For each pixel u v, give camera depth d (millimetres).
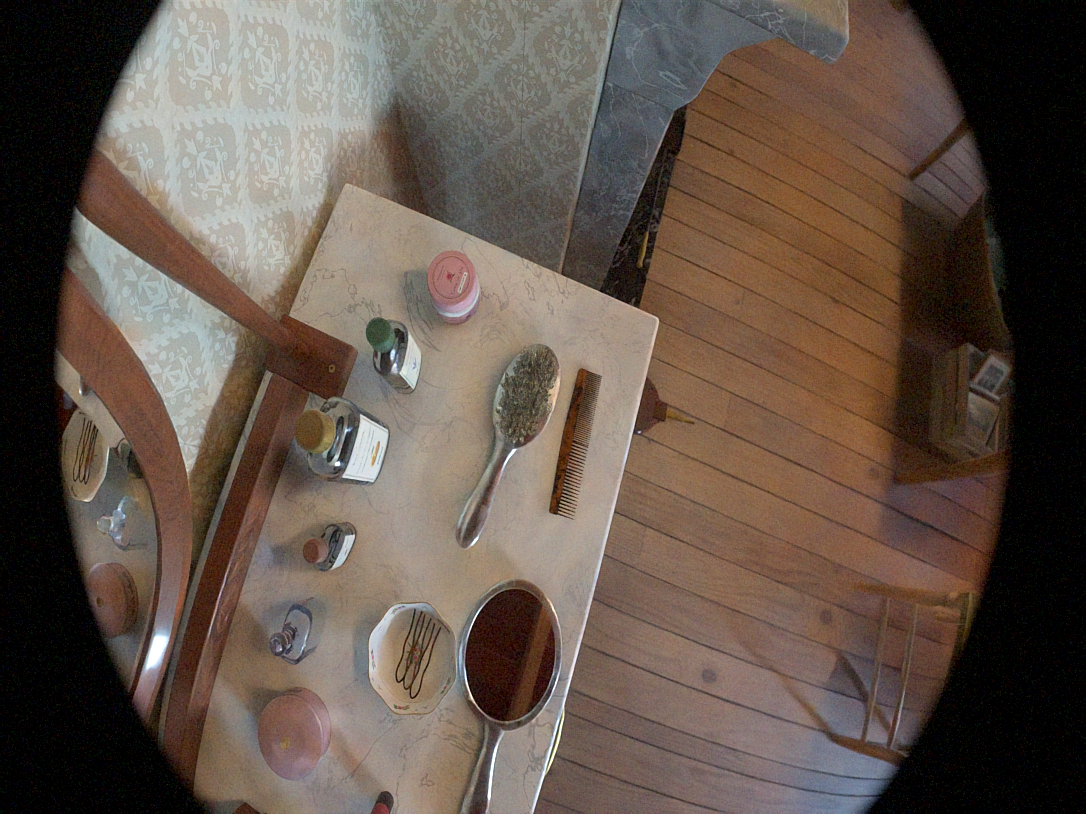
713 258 1421
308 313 522
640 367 534
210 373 438
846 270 1450
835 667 1185
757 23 389
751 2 374
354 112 563
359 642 454
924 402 1372
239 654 441
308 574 464
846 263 1455
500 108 599
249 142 400
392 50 573
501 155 685
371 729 437
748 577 1227
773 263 1433
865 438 1332
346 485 486
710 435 1303
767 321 1389
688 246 1424
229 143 375
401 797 424
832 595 1227
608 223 828
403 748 435
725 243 1437
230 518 428
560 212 754
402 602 445
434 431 504
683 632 1188
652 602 1200
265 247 472
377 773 428
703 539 1241
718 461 1289
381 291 533
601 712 1135
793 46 1650
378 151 659
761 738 1137
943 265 1493
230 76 349
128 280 308
